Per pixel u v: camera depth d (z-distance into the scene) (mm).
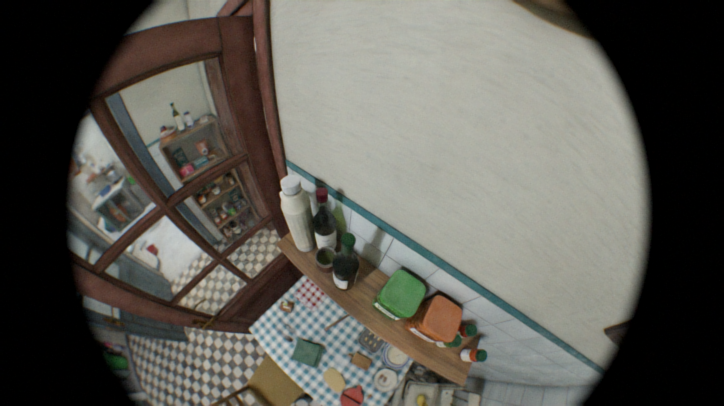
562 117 89
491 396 536
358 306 493
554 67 66
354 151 349
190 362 837
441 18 110
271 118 451
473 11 83
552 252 167
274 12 203
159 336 649
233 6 209
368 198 413
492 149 177
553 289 183
